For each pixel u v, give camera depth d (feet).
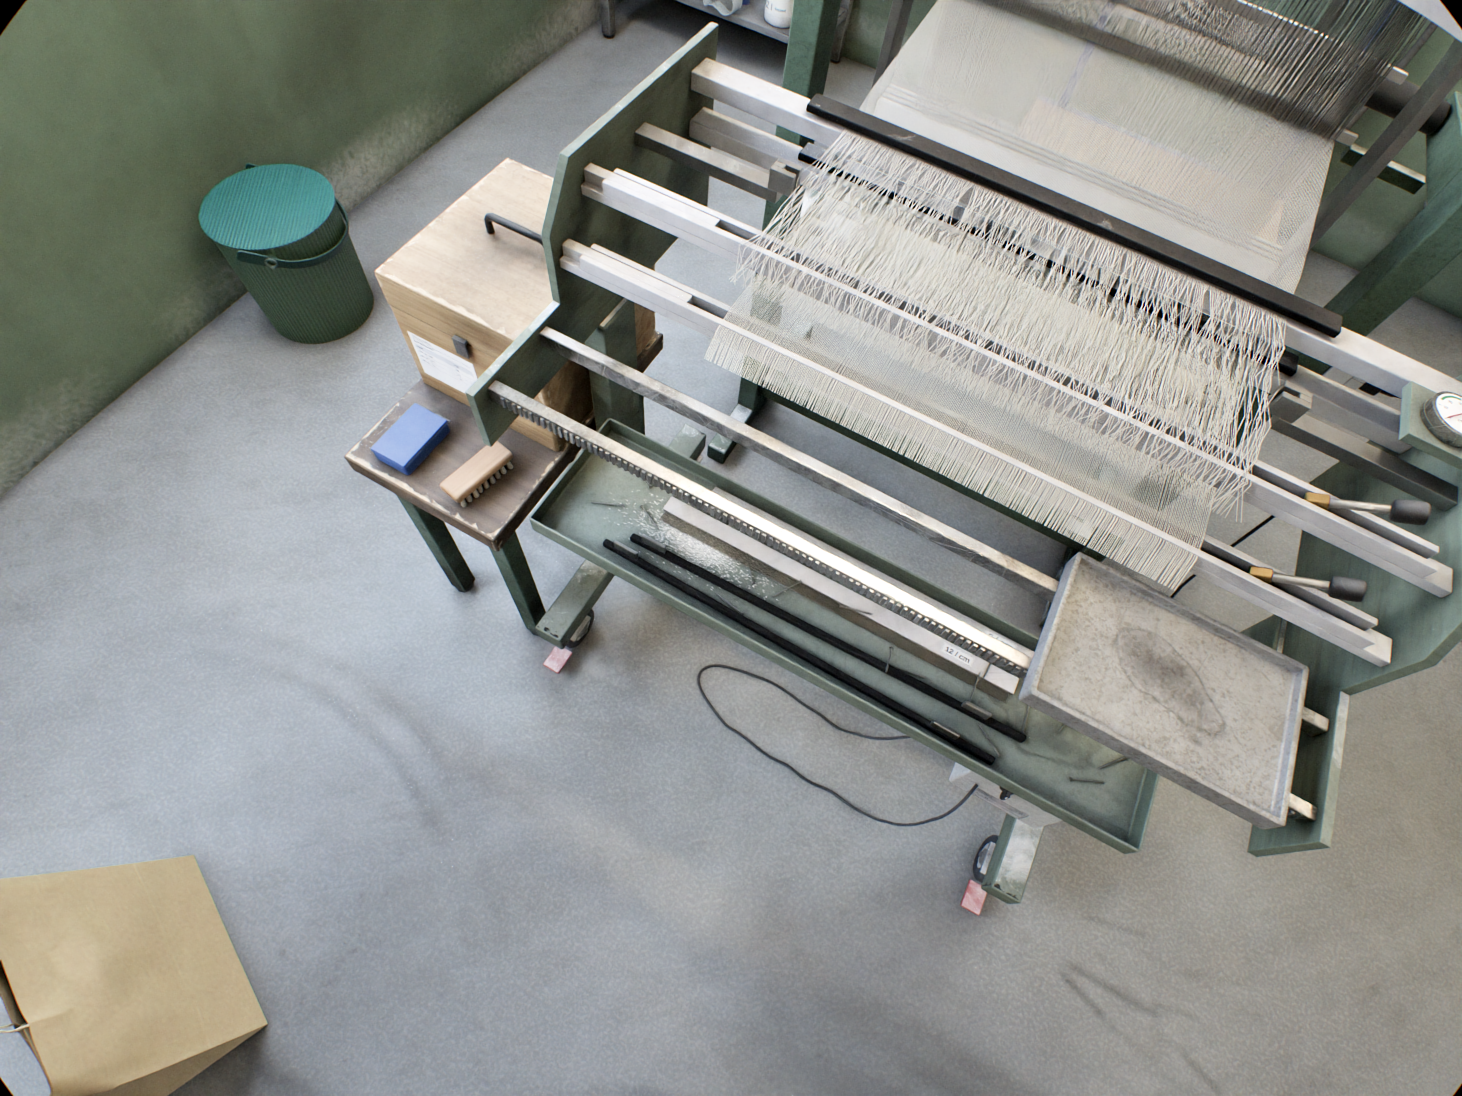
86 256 5.318
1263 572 2.320
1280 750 2.300
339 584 5.472
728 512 2.590
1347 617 2.322
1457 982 4.837
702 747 5.162
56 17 4.364
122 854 4.519
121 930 3.802
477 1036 4.265
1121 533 2.441
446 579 5.567
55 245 5.091
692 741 5.175
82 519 5.523
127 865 4.119
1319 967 4.829
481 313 3.389
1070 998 4.627
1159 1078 4.459
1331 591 2.207
